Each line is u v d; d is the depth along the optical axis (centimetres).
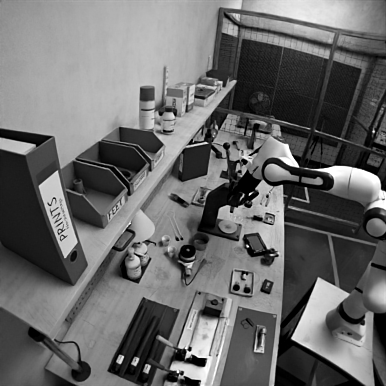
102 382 63.0
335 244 251.8
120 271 102.5
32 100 43.9
